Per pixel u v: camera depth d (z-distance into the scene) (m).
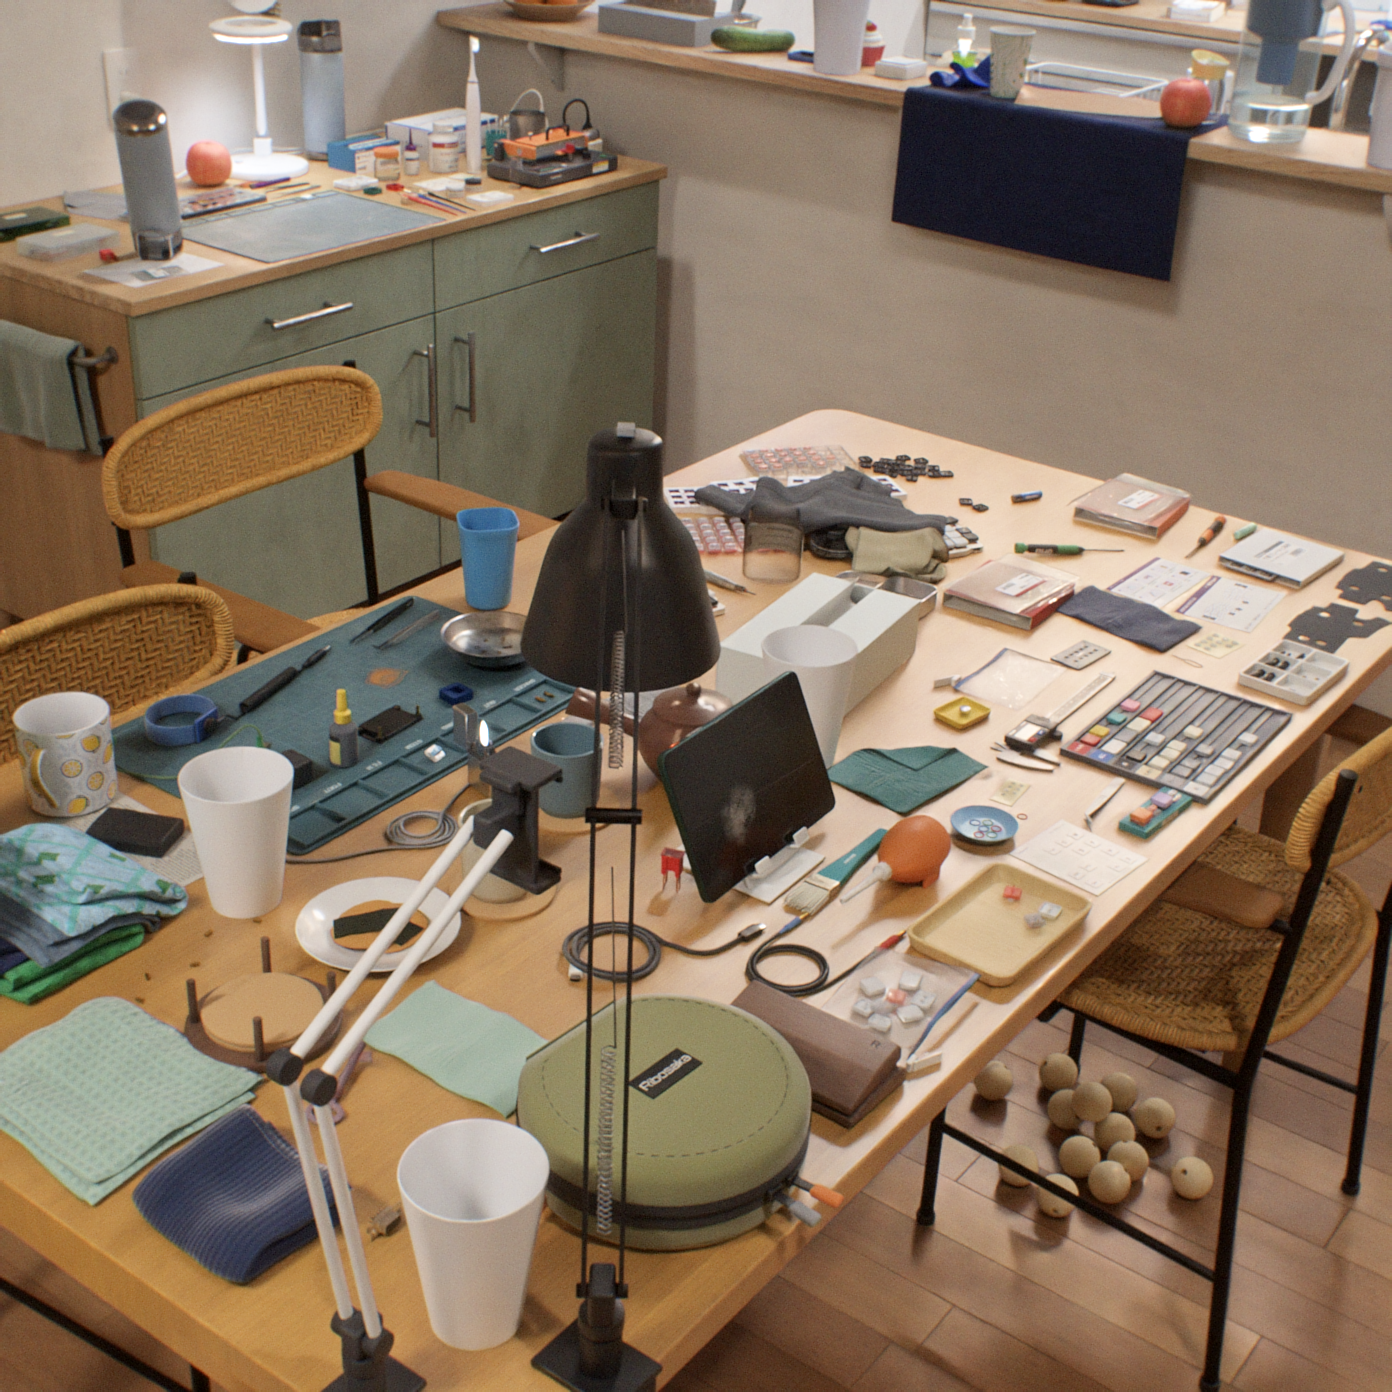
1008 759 1.860
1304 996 2.040
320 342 3.211
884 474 2.527
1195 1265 2.070
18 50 3.256
